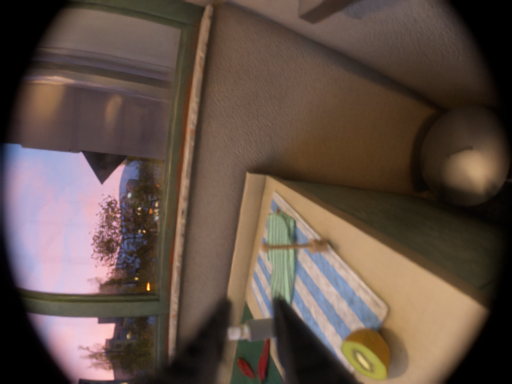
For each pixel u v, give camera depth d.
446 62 0.465
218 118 0.522
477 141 0.541
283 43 0.532
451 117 0.621
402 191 0.843
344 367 0.063
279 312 0.097
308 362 0.068
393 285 0.244
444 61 0.464
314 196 0.463
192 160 0.491
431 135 0.681
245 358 0.604
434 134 0.668
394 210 0.488
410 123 0.769
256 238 0.601
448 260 0.259
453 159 0.600
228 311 0.102
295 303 0.409
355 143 0.693
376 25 0.416
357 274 0.292
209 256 0.603
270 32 0.514
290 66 0.554
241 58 0.506
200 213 0.564
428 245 0.301
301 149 0.626
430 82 0.616
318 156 0.653
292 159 0.623
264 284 0.528
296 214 0.429
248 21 0.490
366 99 0.668
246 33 0.496
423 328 0.205
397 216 0.438
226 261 0.627
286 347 0.074
